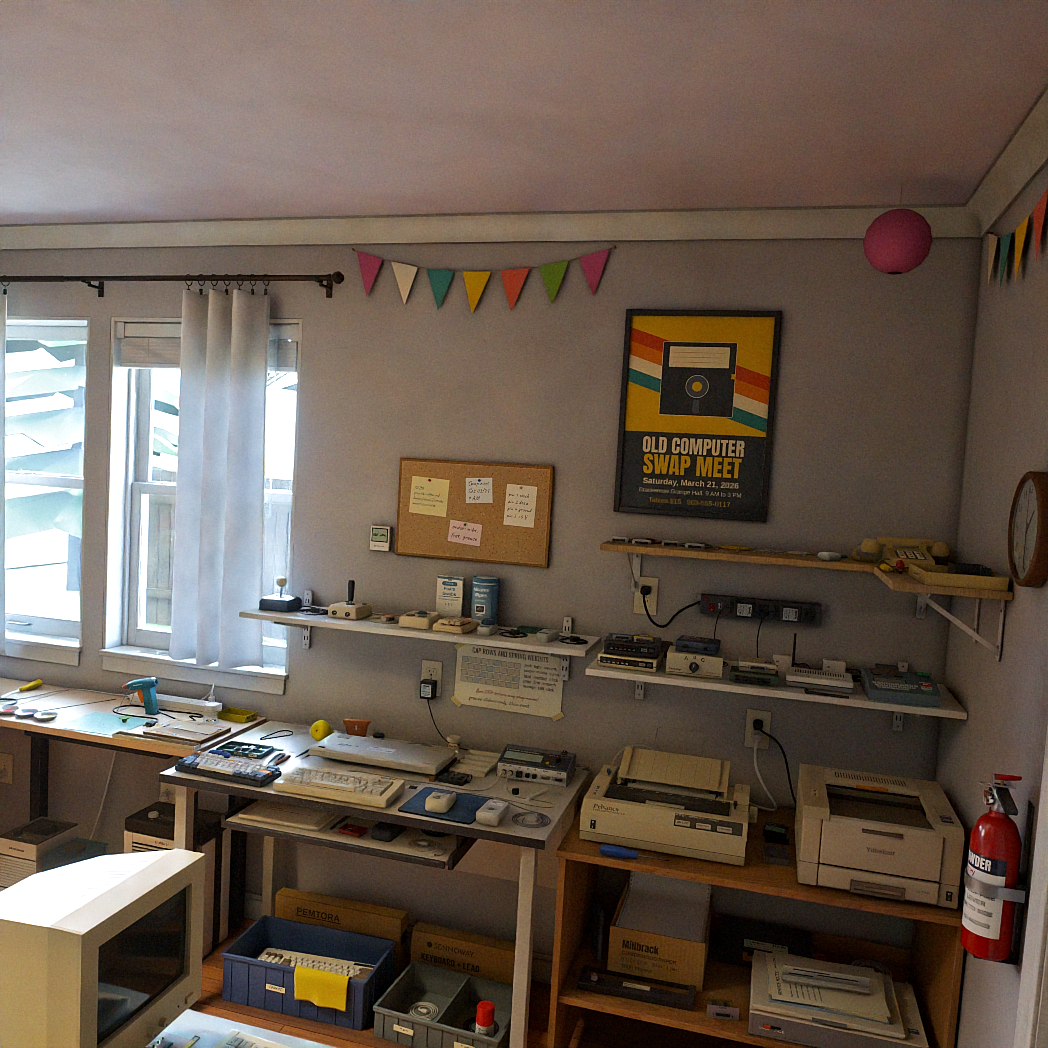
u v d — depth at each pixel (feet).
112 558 10.789
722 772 8.128
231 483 9.727
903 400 8.243
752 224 8.474
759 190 7.815
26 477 11.397
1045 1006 4.941
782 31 5.016
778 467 8.573
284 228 9.776
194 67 5.937
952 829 6.713
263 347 9.905
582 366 9.038
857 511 8.400
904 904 6.756
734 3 4.749
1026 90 5.554
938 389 8.158
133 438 10.986
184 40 5.548
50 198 9.365
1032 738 5.489
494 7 4.940
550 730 9.319
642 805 7.571
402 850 7.732
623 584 9.035
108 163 8.085
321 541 9.926
